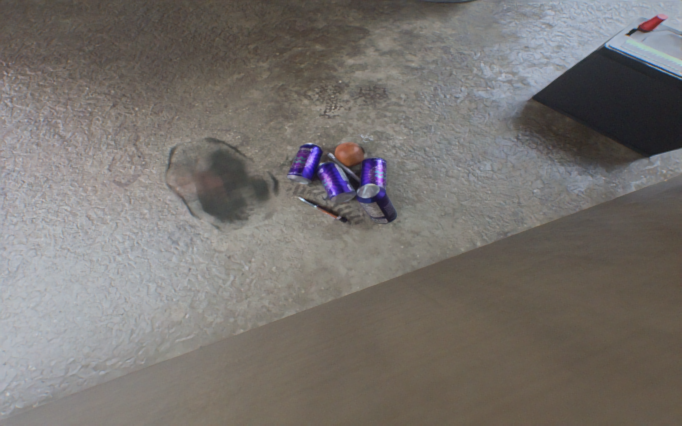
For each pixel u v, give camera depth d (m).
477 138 0.575
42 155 0.555
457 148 0.565
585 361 0.135
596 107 0.543
